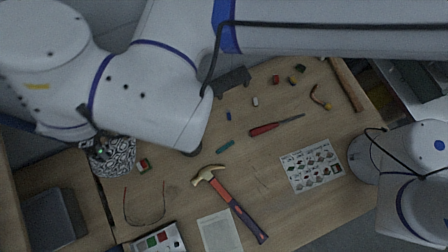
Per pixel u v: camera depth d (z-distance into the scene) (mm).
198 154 923
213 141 935
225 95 982
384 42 242
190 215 868
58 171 907
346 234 1669
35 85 250
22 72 233
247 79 925
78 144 418
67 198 883
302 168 909
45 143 837
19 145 775
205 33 310
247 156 921
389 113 1678
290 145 931
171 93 290
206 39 317
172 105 287
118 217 866
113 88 276
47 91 262
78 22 259
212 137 939
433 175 631
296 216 867
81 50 252
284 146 930
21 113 635
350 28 216
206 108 298
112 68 281
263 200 881
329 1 241
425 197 521
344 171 906
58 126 331
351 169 903
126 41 565
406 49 242
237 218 865
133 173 905
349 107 969
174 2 310
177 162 915
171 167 910
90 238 849
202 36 315
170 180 899
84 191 889
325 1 242
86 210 872
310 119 957
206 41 319
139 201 880
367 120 956
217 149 927
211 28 302
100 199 882
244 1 274
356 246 1650
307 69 1011
